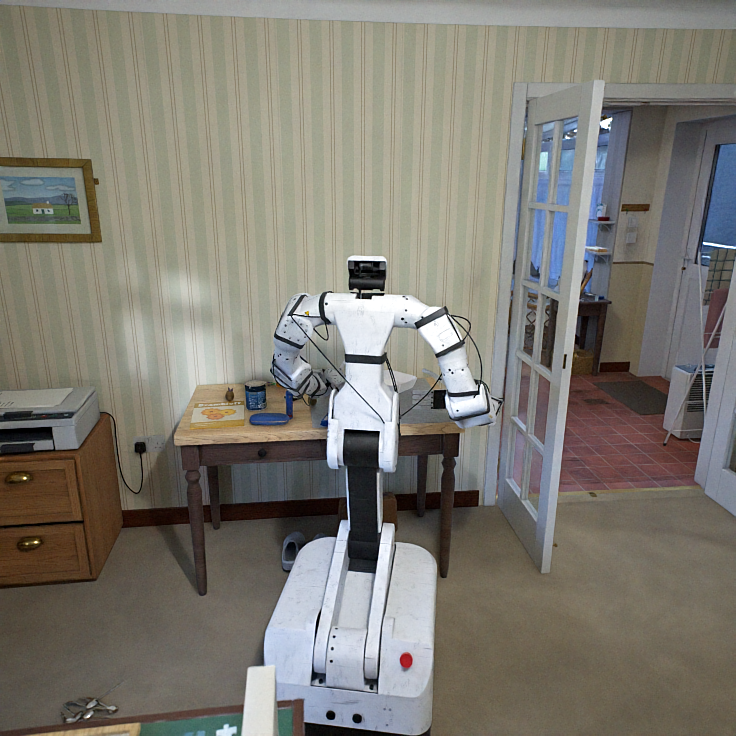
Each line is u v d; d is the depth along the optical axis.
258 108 2.618
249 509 3.161
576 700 2.111
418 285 2.929
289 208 2.754
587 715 2.055
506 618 2.489
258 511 3.171
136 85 2.540
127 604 2.564
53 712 2.063
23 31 2.442
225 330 2.885
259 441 2.397
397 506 3.259
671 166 4.974
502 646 2.343
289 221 2.771
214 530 3.090
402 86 2.659
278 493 3.171
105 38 2.480
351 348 1.913
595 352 5.462
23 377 2.841
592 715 2.055
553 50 2.689
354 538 2.160
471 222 2.869
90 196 2.625
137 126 2.585
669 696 2.135
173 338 2.867
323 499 3.197
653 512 3.283
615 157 5.201
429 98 2.686
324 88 2.625
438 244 2.882
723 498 3.322
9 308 2.743
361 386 1.931
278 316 2.894
